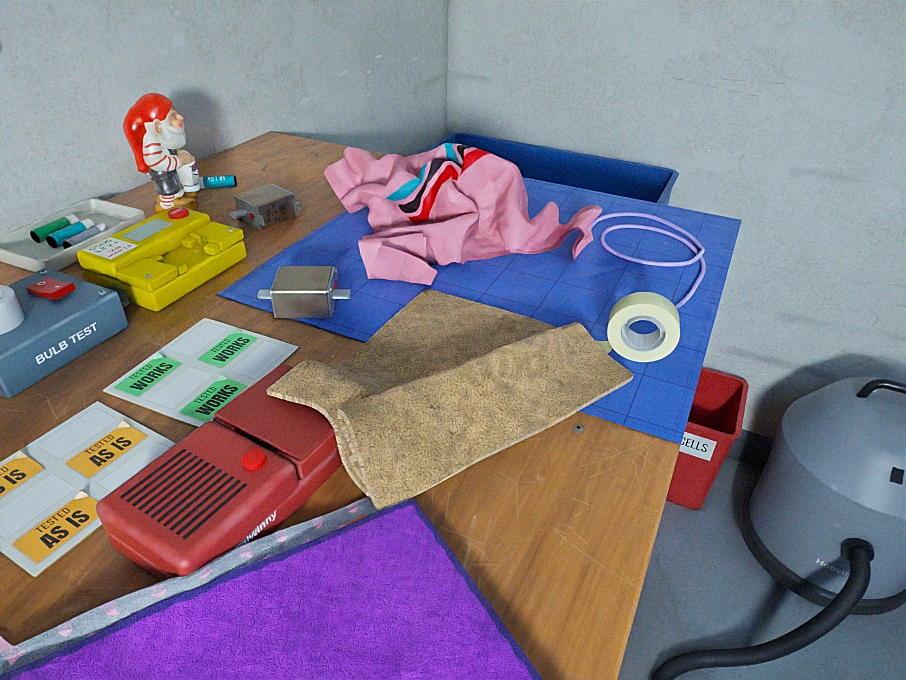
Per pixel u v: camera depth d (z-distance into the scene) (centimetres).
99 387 47.6
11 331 47.2
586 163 139.2
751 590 135.0
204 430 38.5
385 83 124.0
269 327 54.5
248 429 38.6
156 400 46.3
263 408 40.2
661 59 125.0
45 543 36.0
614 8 124.0
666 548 143.3
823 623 111.0
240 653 30.3
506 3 132.4
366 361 50.1
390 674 29.7
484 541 37.1
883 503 109.9
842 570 121.2
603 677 30.8
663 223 72.8
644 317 49.1
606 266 64.2
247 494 34.5
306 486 38.2
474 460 41.6
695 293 60.2
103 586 34.2
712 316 57.0
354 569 34.2
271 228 70.2
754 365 150.6
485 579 35.0
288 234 69.1
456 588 33.4
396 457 39.4
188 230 61.7
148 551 32.3
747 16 115.0
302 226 70.7
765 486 133.4
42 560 35.2
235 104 90.4
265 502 35.0
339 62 109.2
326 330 54.3
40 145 67.3
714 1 116.1
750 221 133.7
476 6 135.5
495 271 62.9
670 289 60.7
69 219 67.4
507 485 40.6
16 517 37.6
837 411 117.5
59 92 67.6
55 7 64.8
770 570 132.0
